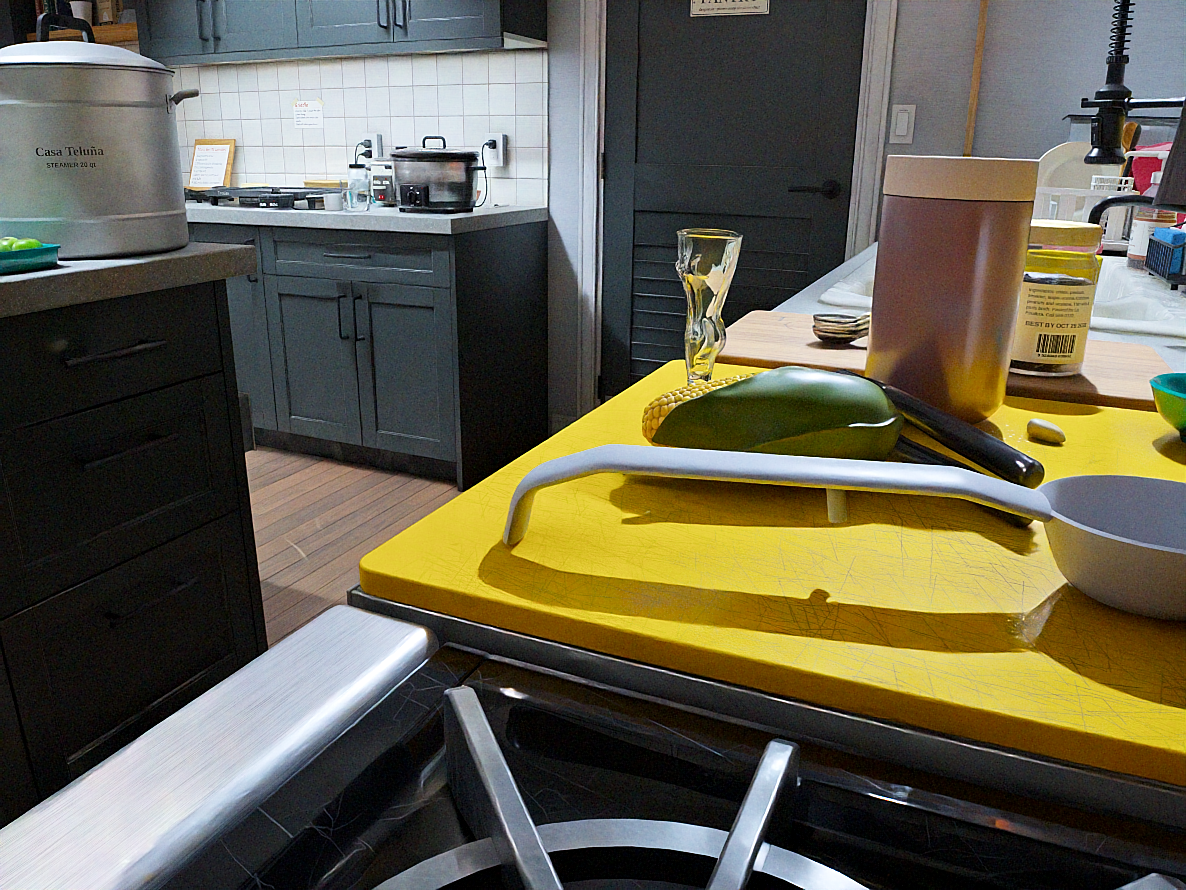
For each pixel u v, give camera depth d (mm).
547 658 362
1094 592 352
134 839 250
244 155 3775
